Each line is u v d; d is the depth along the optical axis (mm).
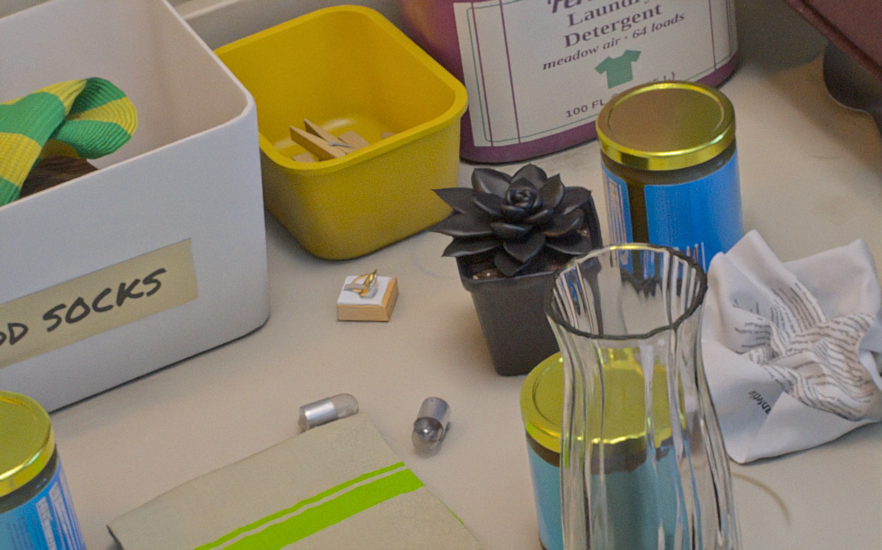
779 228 1426
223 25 1535
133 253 1338
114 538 1275
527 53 1468
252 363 1389
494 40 1459
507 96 1481
